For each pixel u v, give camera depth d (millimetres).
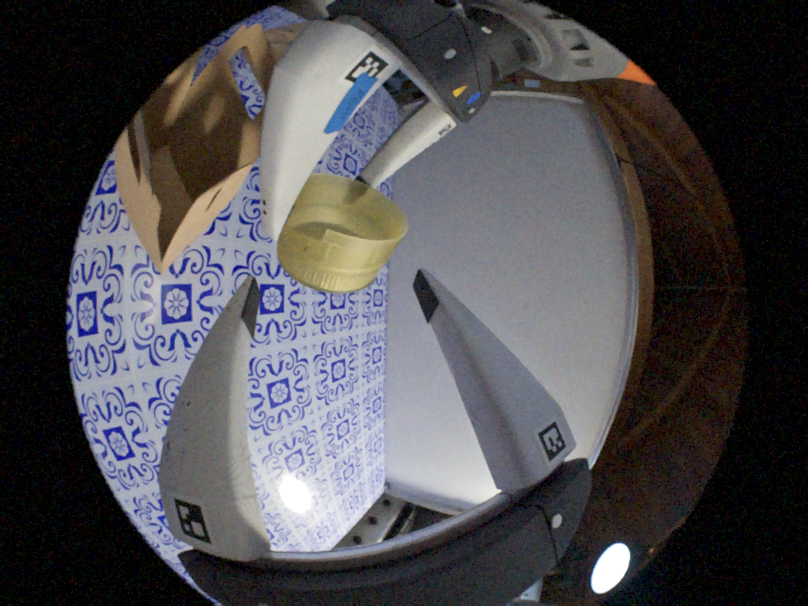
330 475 508
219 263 244
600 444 432
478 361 86
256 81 143
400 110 624
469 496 673
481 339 94
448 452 700
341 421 562
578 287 485
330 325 510
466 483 676
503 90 431
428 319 117
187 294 198
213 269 236
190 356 206
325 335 496
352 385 606
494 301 601
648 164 908
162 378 153
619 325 428
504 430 69
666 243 1491
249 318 81
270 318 353
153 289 139
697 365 621
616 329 434
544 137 445
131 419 77
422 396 726
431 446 728
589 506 877
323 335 490
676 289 1614
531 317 557
